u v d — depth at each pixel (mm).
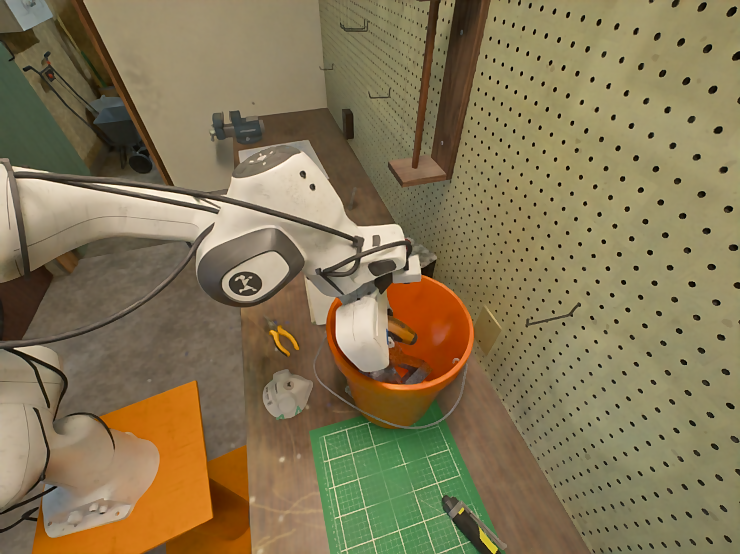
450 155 705
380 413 630
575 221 454
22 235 265
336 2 1342
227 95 1829
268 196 305
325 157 1577
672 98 317
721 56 278
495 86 549
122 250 2513
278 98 1909
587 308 466
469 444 695
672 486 401
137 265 2397
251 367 826
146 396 1718
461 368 520
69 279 2311
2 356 483
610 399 461
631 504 465
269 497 636
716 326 322
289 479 656
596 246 431
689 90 303
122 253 2490
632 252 387
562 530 594
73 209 316
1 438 434
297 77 1859
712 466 353
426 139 832
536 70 463
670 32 308
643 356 401
